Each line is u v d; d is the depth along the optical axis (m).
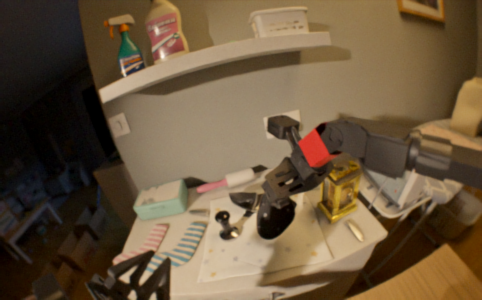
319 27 0.554
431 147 0.103
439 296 0.161
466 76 0.652
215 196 0.665
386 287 0.259
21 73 1.247
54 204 2.568
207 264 0.396
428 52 0.587
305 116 0.695
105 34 0.488
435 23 0.507
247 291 0.353
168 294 0.172
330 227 0.410
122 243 1.535
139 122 0.645
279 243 0.414
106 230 1.747
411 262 0.687
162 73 0.406
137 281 0.193
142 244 0.489
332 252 0.342
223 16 0.524
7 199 1.817
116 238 1.610
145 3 0.467
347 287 0.478
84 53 2.038
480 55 0.541
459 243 0.555
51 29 0.966
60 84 2.322
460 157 0.078
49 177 2.881
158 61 0.466
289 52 0.592
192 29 0.534
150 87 0.599
